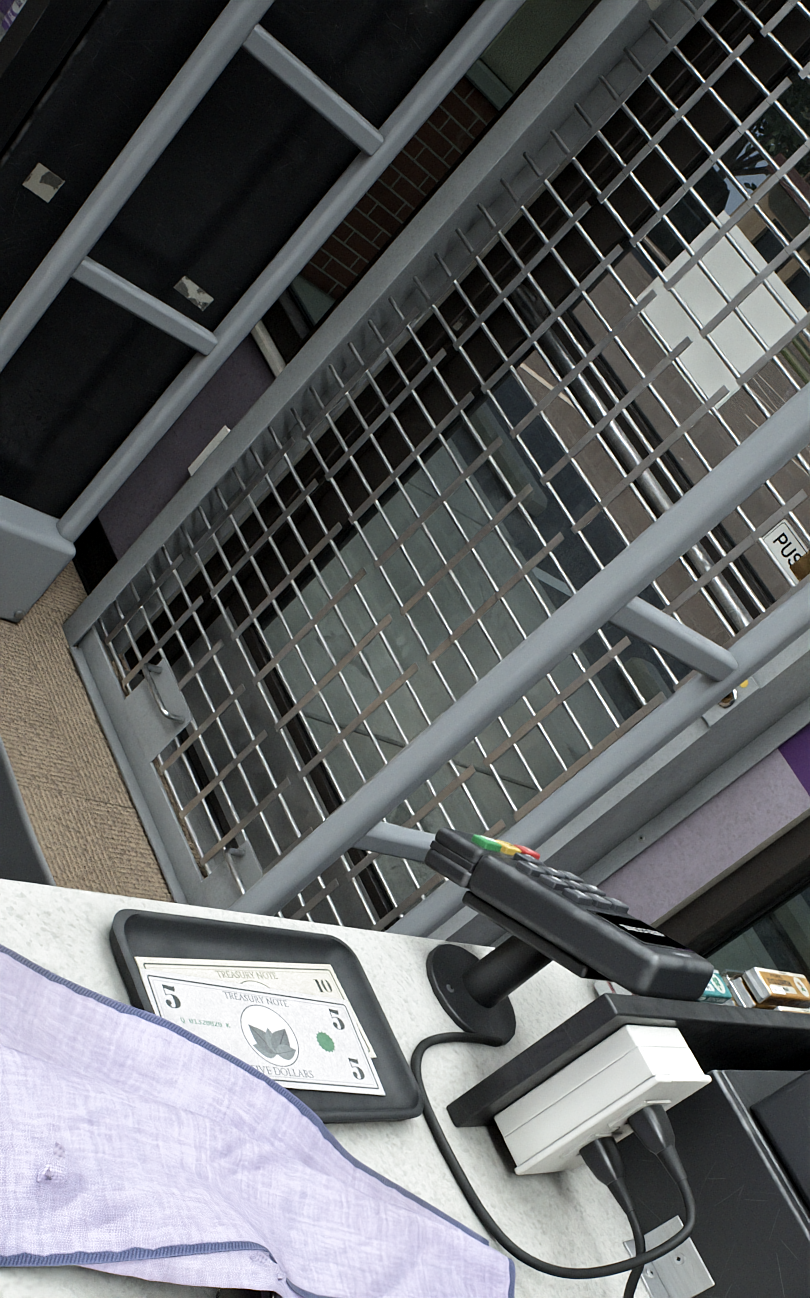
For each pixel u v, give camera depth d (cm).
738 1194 86.7
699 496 130.6
